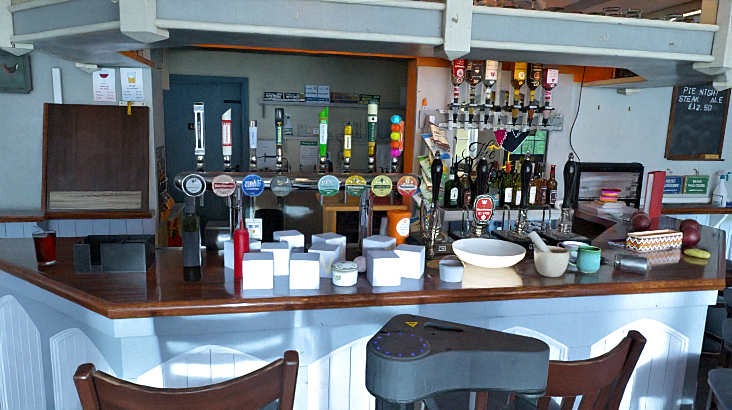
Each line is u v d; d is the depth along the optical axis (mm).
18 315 2049
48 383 1924
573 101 3525
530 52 1866
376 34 1668
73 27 1723
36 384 2032
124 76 2973
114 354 1613
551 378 1160
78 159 2869
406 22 1696
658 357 2043
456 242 2136
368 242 2010
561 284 1840
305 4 1621
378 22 1677
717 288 1966
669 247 2434
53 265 1886
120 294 1609
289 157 6159
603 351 1983
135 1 1491
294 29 1613
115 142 2916
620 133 3643
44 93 2906
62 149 2856
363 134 6295
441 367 551
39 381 2012
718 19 1923
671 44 1909
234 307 1589
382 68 6201
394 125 2260
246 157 6036
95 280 1734
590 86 3428
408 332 599
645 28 1879
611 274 1985
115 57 2479
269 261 1689
